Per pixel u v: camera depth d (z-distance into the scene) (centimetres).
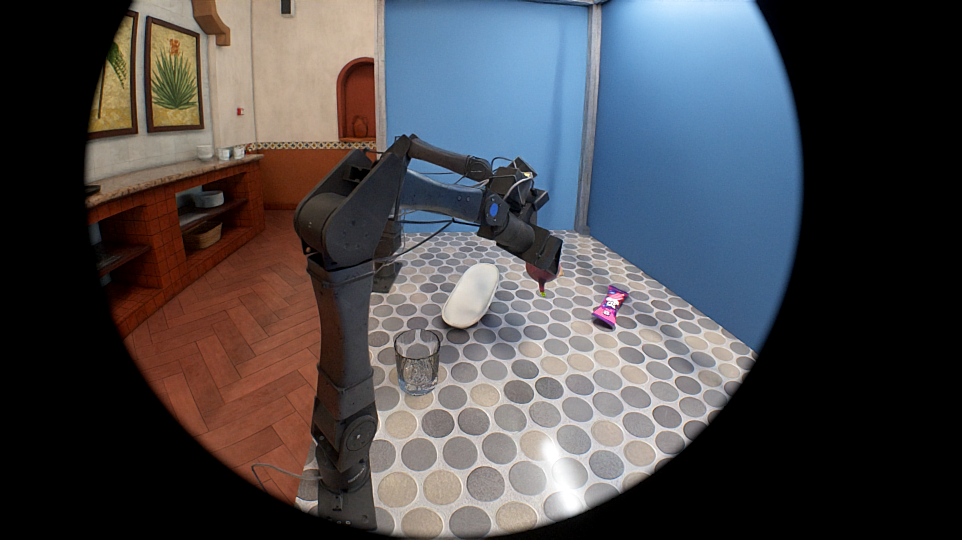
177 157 283.5
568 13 126.5
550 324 75.4
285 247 313.1
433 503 35.1
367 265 33.2
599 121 129.5
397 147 85.9
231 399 128.7
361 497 34.6
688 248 82.5
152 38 234.9
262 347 167.4
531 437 45.4
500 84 130.1
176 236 215.9
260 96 417.1
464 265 107.9
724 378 51.7
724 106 70.0
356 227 30.9
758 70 58.9
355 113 452.9
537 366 61.4
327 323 34.1
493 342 69.2
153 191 193.5
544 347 67.2
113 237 188.4
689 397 49.3
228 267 262.8
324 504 32.6
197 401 122.9
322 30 407.6
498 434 46.3
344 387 33.0
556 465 40.2
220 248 274.0
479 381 57.8
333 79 421.0
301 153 436.2
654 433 43.2
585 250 121.0
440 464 41.2
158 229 197.3
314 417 36.3
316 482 36.8
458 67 127.5
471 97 130.2
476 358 64.1
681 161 85.6
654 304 81.9
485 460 41.8
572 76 131.7
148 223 189.0
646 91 99.8
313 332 184.4
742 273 64.4
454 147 133.5
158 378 129.6
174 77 271.0
